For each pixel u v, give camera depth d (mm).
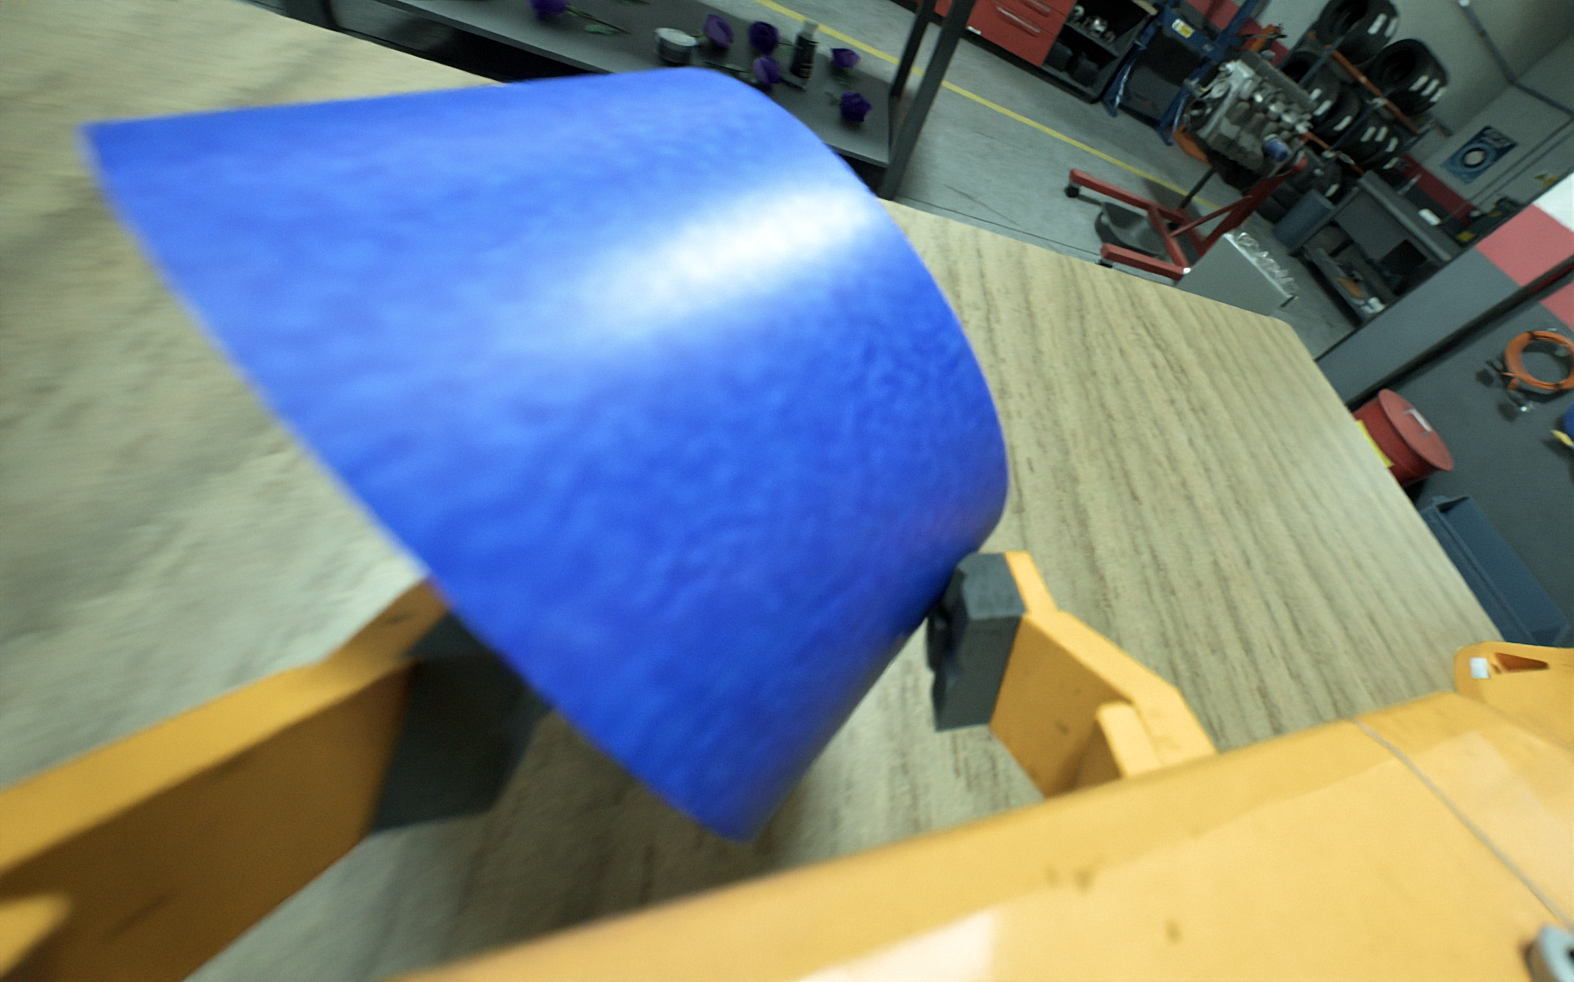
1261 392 496
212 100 187
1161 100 4983
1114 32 4005
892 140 1768
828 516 54
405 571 139
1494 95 6324
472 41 1254
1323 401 565
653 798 136
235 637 119
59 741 101
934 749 175
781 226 58
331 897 105
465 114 52
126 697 107
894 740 171
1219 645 269
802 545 52
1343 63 4642
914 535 65
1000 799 176
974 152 2373
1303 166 2484
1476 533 1751
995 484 81
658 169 55
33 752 99
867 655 63
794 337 54
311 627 125
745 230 56
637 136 57
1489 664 351
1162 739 57
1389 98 5120
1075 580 248
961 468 71
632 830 131
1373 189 3836
